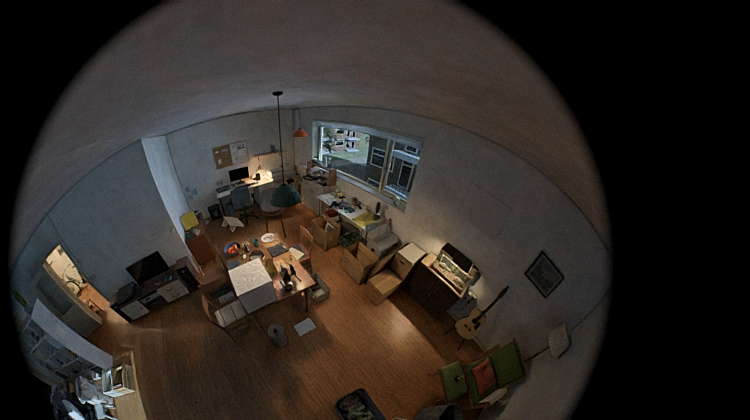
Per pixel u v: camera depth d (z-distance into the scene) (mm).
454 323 2281
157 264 2193
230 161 3841
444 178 1745
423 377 1784
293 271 1923
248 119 3325
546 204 627
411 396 1632
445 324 2292
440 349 2022
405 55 202
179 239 2446
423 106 891
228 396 1674
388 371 1915
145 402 1297
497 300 1461
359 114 2302
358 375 1915
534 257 936
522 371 831
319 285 2890
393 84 534
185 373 1788
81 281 2375
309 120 3400
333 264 3227
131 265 1875
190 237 2648
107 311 2198
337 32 155
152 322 2254
